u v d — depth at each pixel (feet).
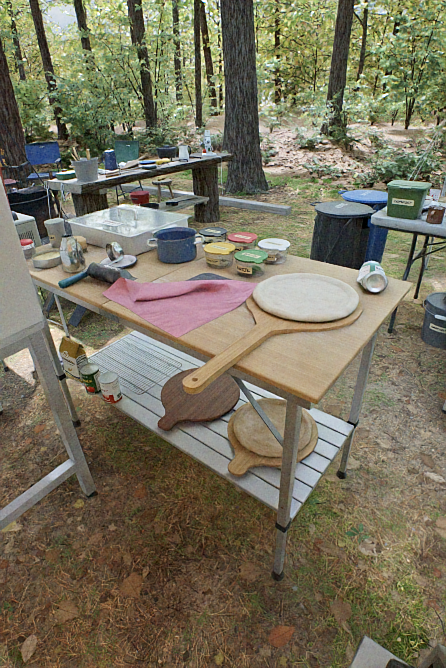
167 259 4.153
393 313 7.766
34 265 4.252
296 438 2.816
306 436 4.167
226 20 16.635
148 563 4.149
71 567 4.127
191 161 13.295
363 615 3.625
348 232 7.628
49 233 4.738
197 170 14.669
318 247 8.099
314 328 2.865
